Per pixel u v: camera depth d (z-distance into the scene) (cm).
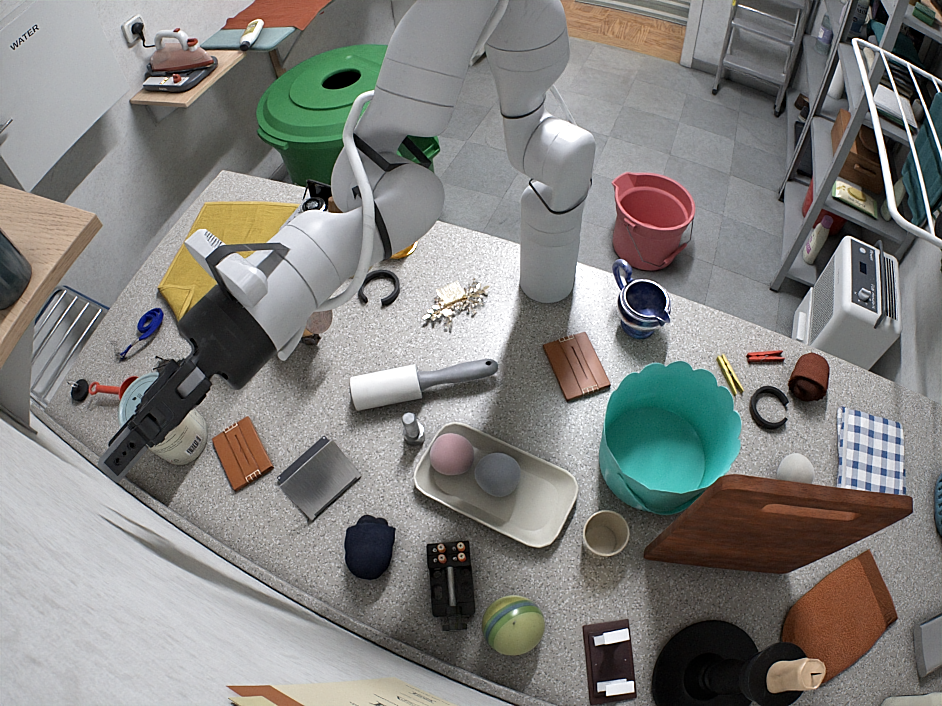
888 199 70.5
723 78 277.5
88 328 132.1
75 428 88.8
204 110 186.4
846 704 58.4
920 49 146.7
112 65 124.3
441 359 91.1
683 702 62.8
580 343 89.8
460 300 95.5
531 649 65.1
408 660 66.5
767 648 45.6
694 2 244.8
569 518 77.4
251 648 24.0
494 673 67.4
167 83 145.6
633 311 84.8
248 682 17.4
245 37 153.3
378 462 83.2
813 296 170.6
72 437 83.4
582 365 87.8
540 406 86.1
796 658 44.6
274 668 22.4
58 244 44.5
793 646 45.3
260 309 40.7
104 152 150.8
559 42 51.1
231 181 117.5
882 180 155.3
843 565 68.6
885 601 64.1
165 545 44.8
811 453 78.6
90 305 138.9
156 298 102.2
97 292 170.3
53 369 147.9
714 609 69.0
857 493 43.1
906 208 158.7
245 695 15.2
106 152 151.6
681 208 199.9
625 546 74.7
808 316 171.2
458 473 78.3
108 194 159.8
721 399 73.6
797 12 213.9
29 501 21.3
